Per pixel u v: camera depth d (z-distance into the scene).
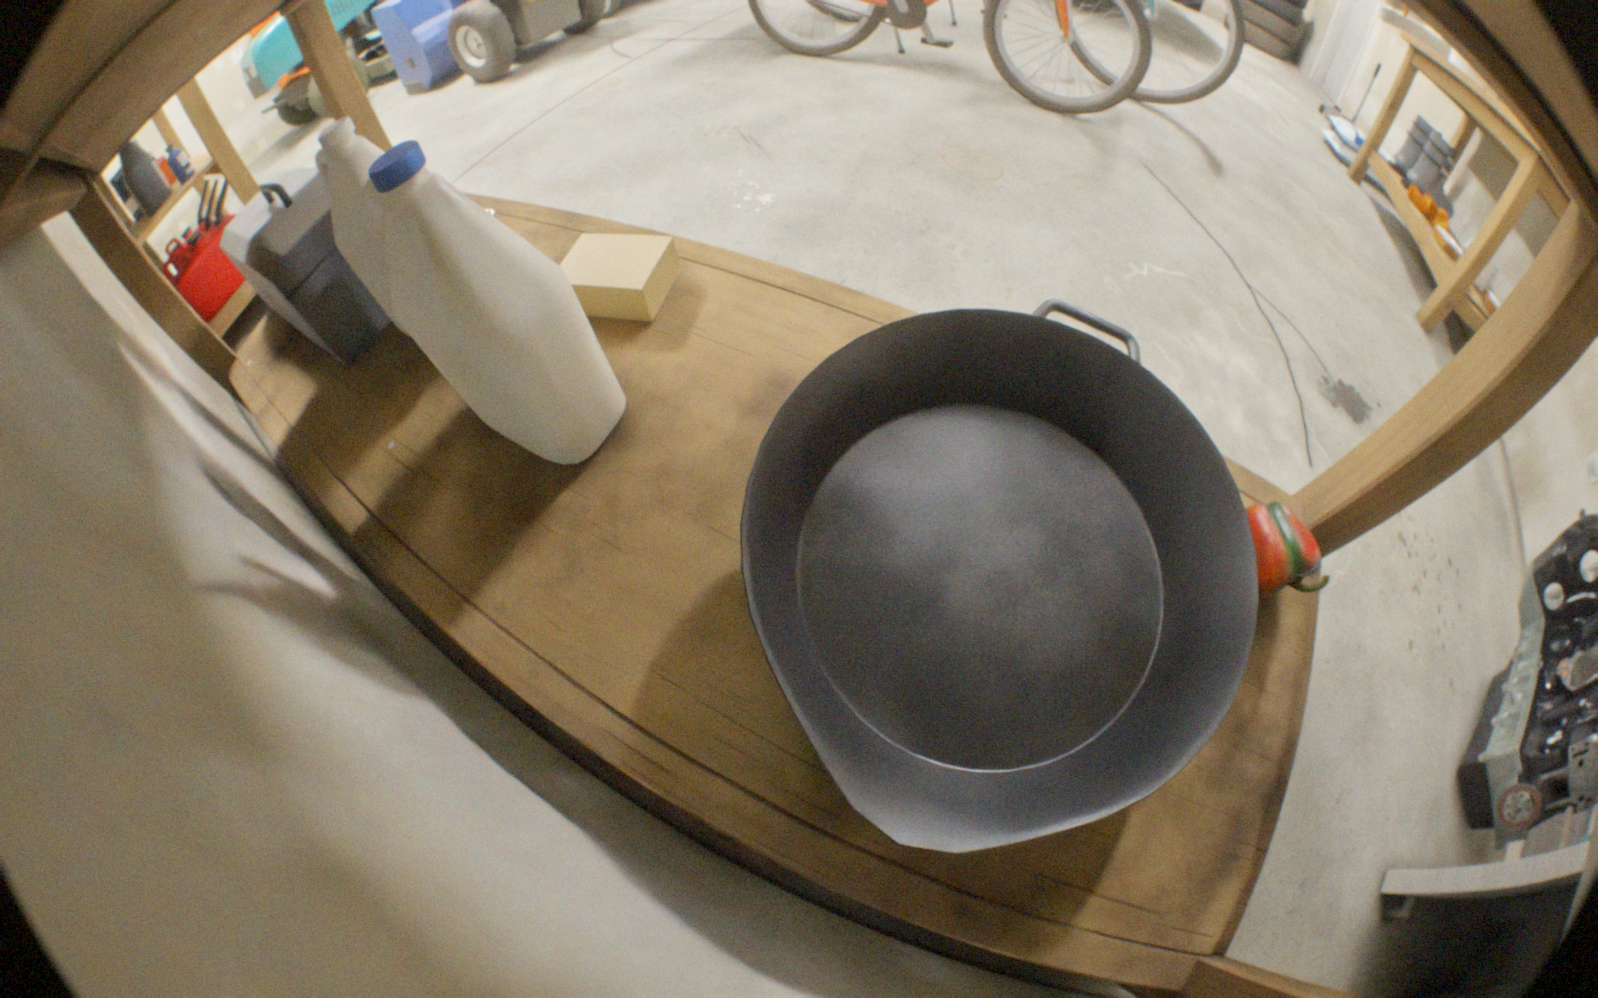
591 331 0.414
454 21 1.279
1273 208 1.073
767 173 1.043
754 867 0.508
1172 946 0.270
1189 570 0.378
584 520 0.458
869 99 1.215
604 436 0.484
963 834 0.262
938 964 0.418
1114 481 0.452
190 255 0.774
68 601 0.078
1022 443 0.472
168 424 0.362
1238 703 0.358
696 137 1.139
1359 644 0.552
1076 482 0.453
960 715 0.373
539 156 1.168
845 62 1.355
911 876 0.326
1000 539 0.433
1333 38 1.751
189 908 0.052
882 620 0.408
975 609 0.408
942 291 0.865
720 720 0.382
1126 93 1.056
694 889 0.382
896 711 0.377
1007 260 0.902
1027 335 0.428
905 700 0.380
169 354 0.569
